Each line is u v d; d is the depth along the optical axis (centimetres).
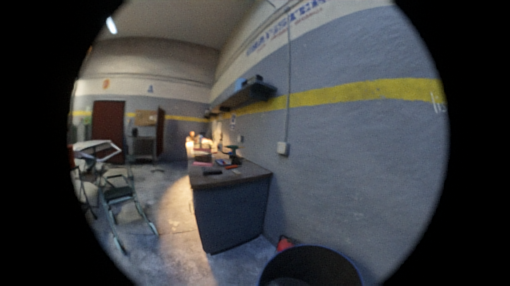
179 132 337.5
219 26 250.7
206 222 67.2
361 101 45.4
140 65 213.5
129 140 228.0
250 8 177.6
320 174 65.2
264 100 110.7
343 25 43.6
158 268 33.0
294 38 82.0
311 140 72.6
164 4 106.7
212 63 374.2
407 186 22.0
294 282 45.3
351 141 50.7
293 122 86.0
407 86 22.3
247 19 181.7
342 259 32.4
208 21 221.7
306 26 69.2
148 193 131.5
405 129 26.0
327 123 63.3
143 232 61.0
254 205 94.0
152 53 229.4
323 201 60.6
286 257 48.4
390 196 28.7
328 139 62.6
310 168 71.8
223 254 74.6
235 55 210.0
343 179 52.5
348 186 49.4
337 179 55.5
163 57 259.2
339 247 42.7
